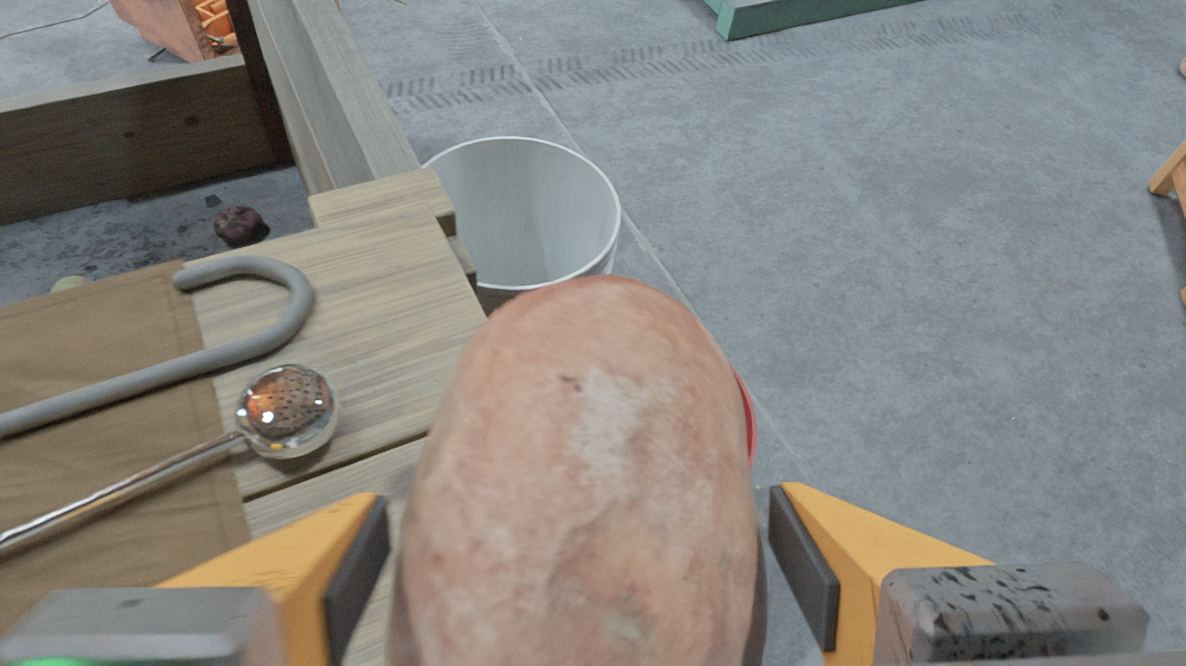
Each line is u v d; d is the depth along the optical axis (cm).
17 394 37.1
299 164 143.3
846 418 133.3
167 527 33.9
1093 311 154.3
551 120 174.4
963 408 136.6
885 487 125.8
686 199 163.1
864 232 162.1
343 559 11.1
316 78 69.4
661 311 13.4
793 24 207.8
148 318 40.5
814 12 207.9
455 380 13.4
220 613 8.0
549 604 10.9
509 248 130.2
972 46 212.4
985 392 139.1
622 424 11.9
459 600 11.3
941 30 216.0
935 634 7.7
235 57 139.5
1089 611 7.9
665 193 163.6
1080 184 179.3
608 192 109.1
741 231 158.8
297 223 147.8
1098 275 160.9
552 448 11.6
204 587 8.5
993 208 170.7
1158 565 121.2
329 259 44.3
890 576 8.7
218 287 42.3
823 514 11.7
